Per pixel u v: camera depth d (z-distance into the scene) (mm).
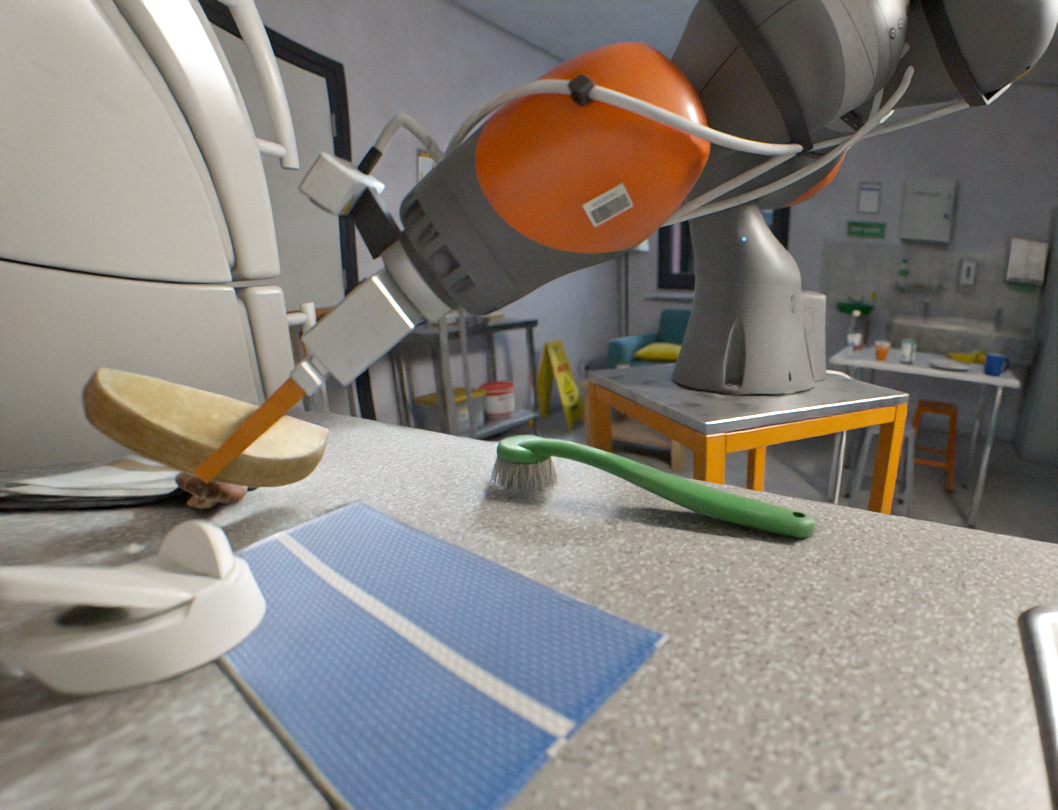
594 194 275
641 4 2407
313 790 132
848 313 3724
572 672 201
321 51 1738
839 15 279
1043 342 3354
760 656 224
